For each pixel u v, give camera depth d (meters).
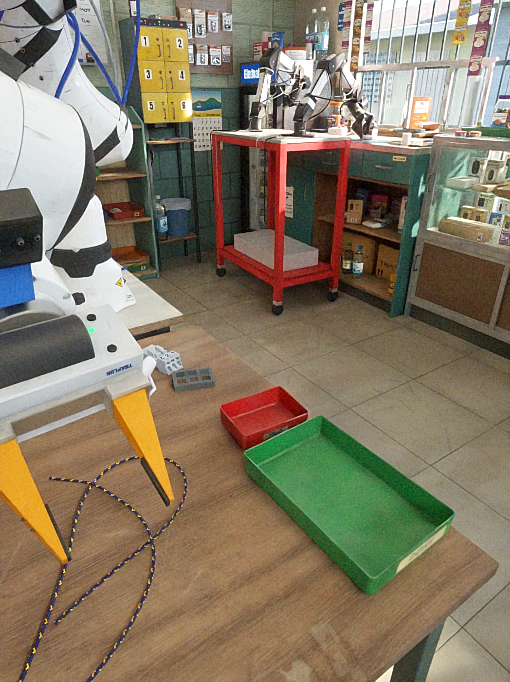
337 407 1.919
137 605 0.406
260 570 0.436
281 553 0.452
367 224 2.774
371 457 0.539
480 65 2.391
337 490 0.522
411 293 2.622
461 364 2.225
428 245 2.447
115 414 0.292
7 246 0.257
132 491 0.523
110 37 2.871
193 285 3.152
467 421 1.835
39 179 0.316
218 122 3.475
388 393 2.008
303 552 0.453
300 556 0.449
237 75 3.416
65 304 0.337
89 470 0.552
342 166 2.513
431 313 2.575
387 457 1.653
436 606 0.405
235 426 0.582
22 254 0.269
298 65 2.830
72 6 0.656
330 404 1.937
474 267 2.261
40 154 0.309
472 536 1.356
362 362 2.241
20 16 0.616
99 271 0.900
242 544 0.461
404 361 2.250
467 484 1.538
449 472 1.587
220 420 0.637
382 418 1.852
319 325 2.603
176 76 2.932
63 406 0.281
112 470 0.552
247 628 0.388
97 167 2.842
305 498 0.511
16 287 0.282
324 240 3.151
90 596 0.413
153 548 0.450
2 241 0.252
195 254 3.769
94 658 0.367
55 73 0.688
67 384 0.278
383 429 1.791
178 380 0.726
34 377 0.269
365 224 2.790
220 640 0.380
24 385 0.264
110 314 0.319
